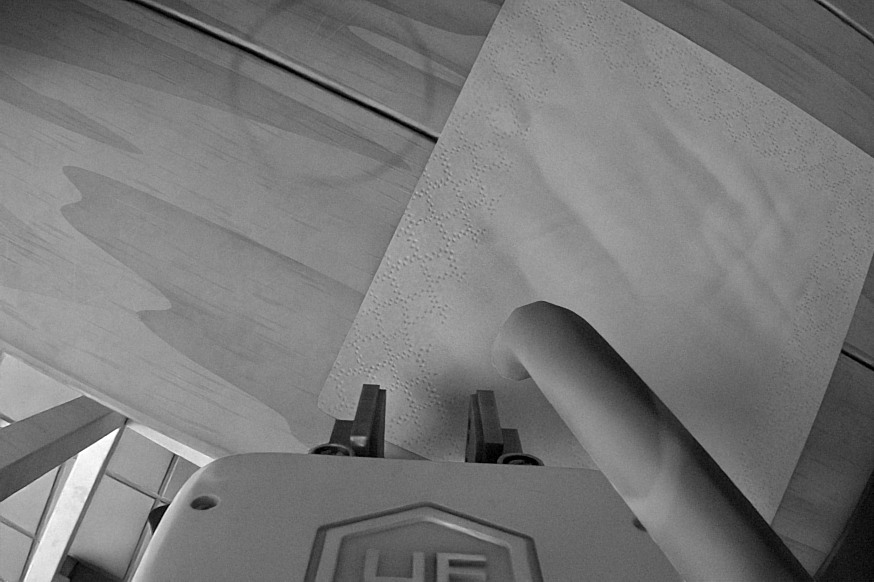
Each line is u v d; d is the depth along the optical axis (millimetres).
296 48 244
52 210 230
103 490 1035
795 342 265
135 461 1044
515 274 250
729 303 261
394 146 247
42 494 1020
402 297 245
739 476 260
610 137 257
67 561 979
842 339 268
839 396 268
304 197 242
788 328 265
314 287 242
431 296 246
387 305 244
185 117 238
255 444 237
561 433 251
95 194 233
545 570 116
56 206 230
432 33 250
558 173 254
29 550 1013
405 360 244
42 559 825
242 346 238
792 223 266
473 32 252
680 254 259
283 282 240
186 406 235
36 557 823
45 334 229
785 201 266
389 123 247
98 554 1029
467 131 250
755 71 267
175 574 110
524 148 252
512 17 254
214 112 239
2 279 227
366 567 114
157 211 235
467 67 251
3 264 227
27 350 227
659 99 260
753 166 265
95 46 234
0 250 227
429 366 245
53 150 231
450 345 247
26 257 228
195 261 237
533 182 252
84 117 233
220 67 240
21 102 230
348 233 244
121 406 231
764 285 264
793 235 266
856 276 270
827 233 269
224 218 238
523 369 60
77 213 231
